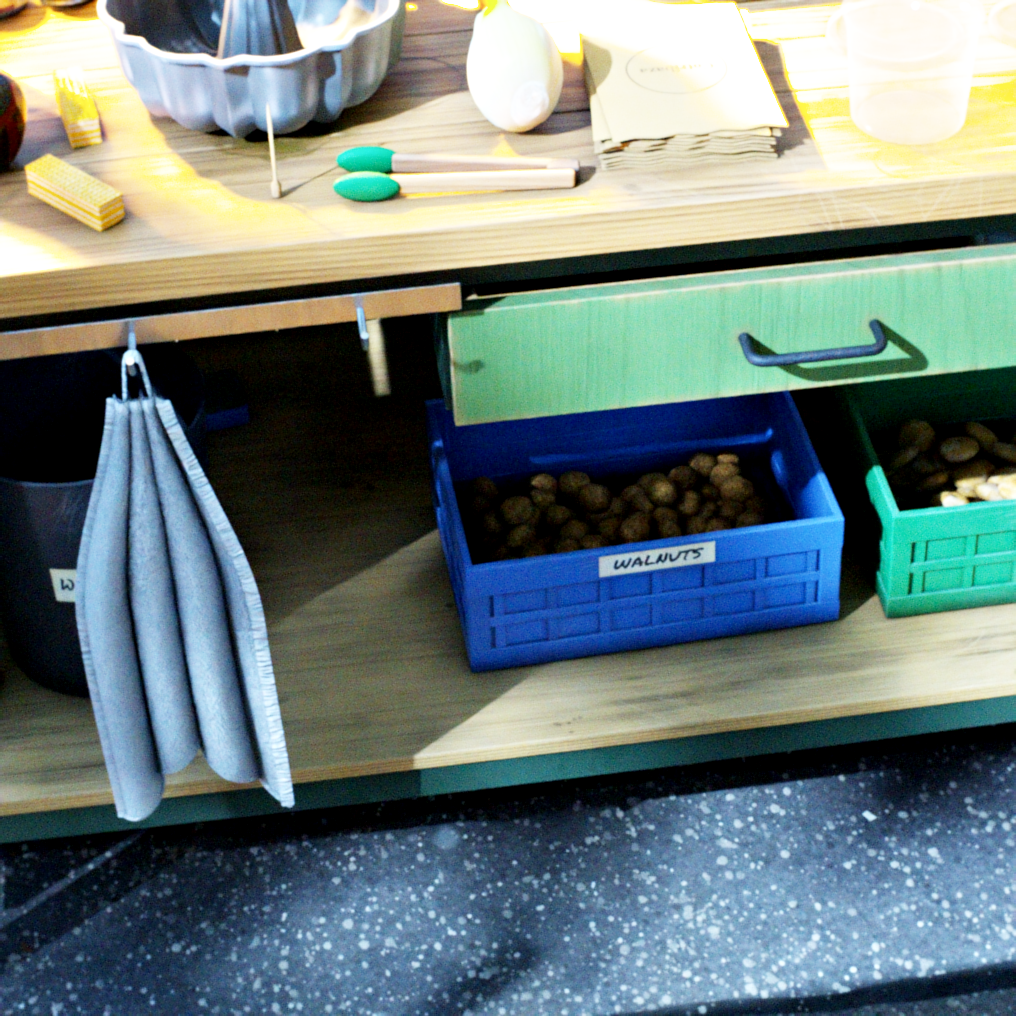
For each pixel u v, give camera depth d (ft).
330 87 6.736
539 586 7.821
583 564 7.798
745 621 8.054
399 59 7.192
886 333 6.919
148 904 8.508
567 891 8.498
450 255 6.544
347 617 8.237
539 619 7.907
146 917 8.462
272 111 6.710
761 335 6.867
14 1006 8.165
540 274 6.753
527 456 8.610
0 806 7.631
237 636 7.058
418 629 8.180
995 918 8.321
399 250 6.514
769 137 6.661
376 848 8.684
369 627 8.196
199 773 7.696
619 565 7.823
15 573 7.696
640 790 8.859
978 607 8.164
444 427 8.474
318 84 6.725
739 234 6.624
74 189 6.558
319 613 8.257
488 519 8.308
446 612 8.240
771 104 6.730
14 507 7.483
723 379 6.940
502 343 6.770
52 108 7.055
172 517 6.722
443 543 8.408
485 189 6.594
